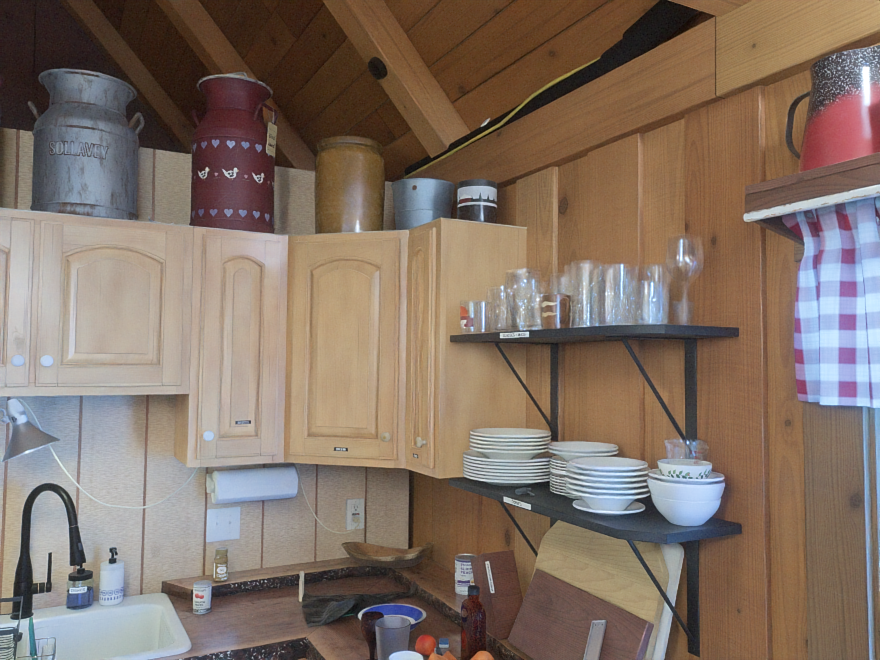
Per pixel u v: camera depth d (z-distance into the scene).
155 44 4.393
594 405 1.981
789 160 1.498
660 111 1.756
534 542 2.206
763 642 1.498
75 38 4.729
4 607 2.309
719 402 1.612
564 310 1.722
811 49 1.410
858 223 1.234
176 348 2.267
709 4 1.550
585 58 2.162
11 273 2.069
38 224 2.123
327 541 2.808
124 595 2.469
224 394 2.338
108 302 2.183
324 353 2.388
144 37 4.441
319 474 2.803
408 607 2.185
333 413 2.369
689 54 1.682
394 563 2.672
